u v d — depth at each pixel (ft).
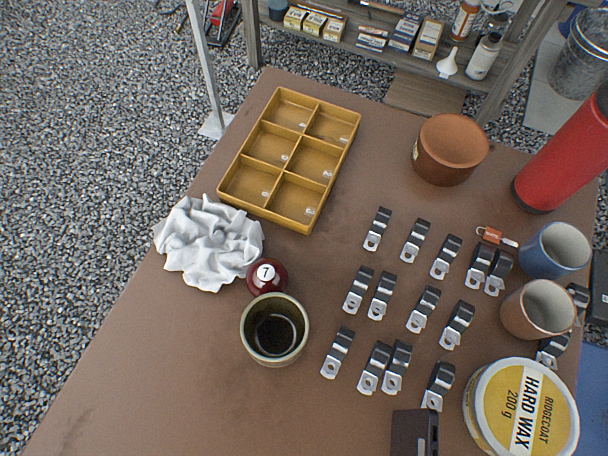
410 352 1.608
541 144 5.085
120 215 4.498
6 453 3.468
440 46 4.853
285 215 1.957
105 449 1.520
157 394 1.609
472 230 1.965
